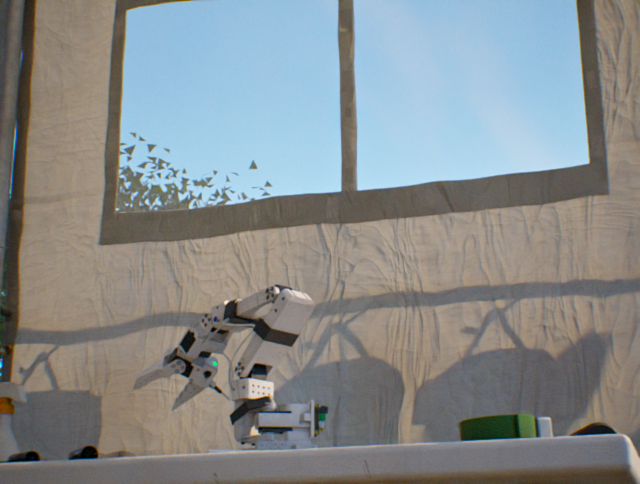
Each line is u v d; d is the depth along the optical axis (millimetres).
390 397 2203
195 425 2283
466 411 2152
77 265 2457
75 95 2598
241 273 2357
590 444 1319
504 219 2235
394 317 2248
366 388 2218
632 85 2234
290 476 1413
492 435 1394
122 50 2584
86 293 2434
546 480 1374
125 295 2412
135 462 1480
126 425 2345
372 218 2311
